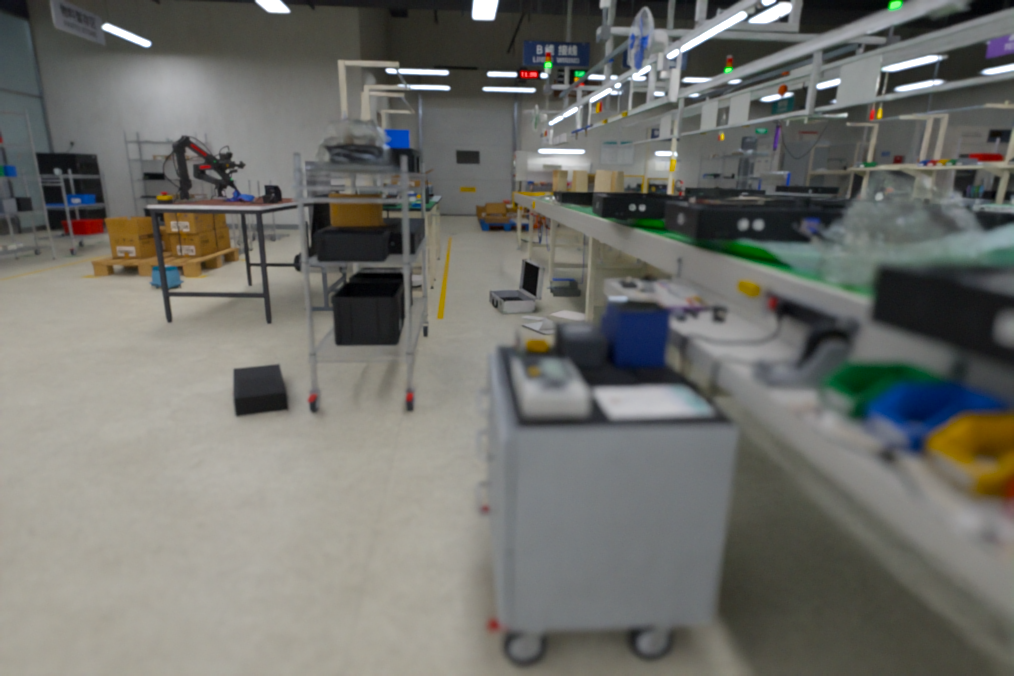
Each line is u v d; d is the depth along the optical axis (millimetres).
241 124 10355
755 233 1787
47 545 1644
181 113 10237
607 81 6189
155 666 1249
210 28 9909
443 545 1674
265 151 10506
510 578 1160
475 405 2700
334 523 1771
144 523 1754
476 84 14693
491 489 1454
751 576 1566
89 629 1347
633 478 1114
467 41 14407
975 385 935
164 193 3909
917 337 864
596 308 4750
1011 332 724
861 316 1199
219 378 2995
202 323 4072
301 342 3656
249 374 2809
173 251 6115
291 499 1897
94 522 1755
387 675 1237
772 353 1347
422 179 3338
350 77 10272
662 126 6995
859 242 1627
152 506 1844
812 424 927
